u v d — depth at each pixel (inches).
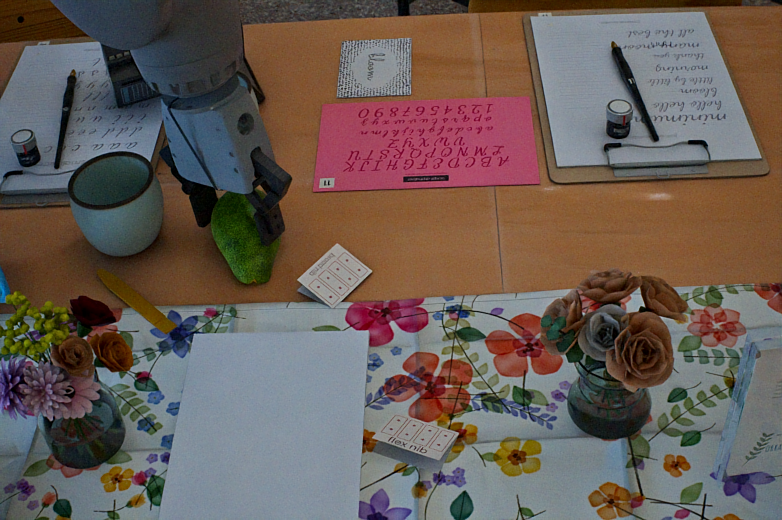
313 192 47.53
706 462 36.19
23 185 49.02
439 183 47.30
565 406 38.36
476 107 50.98
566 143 48.40
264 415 38.70
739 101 49.84
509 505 35.63
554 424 37.84
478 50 54.43
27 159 49.62
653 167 46.97
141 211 43.47
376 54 54.66
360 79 53.21
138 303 43.17
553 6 60.08
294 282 43.72
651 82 51.27
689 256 43.23
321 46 55.63
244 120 40.67
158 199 44.27
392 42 55.34
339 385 39.45
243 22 114.08
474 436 37.73
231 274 44.29
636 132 48.65
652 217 44.98
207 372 40.29
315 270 43.17
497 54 54.07
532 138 49.08
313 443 37.69
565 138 48.65
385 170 48.16
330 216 46.35
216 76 39.00
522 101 51.09
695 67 51.95
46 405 34.66
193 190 44.53
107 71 51.94
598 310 34.40
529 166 47.71
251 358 40.64
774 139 48.09
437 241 44.83
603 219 45.09
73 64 55.88
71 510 36.54
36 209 48.09
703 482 35.64
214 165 41.65
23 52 57.12
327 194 47.37
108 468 37.73
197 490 36.59
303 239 45.46
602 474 36.21
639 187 46.35
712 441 36.78
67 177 49.18
